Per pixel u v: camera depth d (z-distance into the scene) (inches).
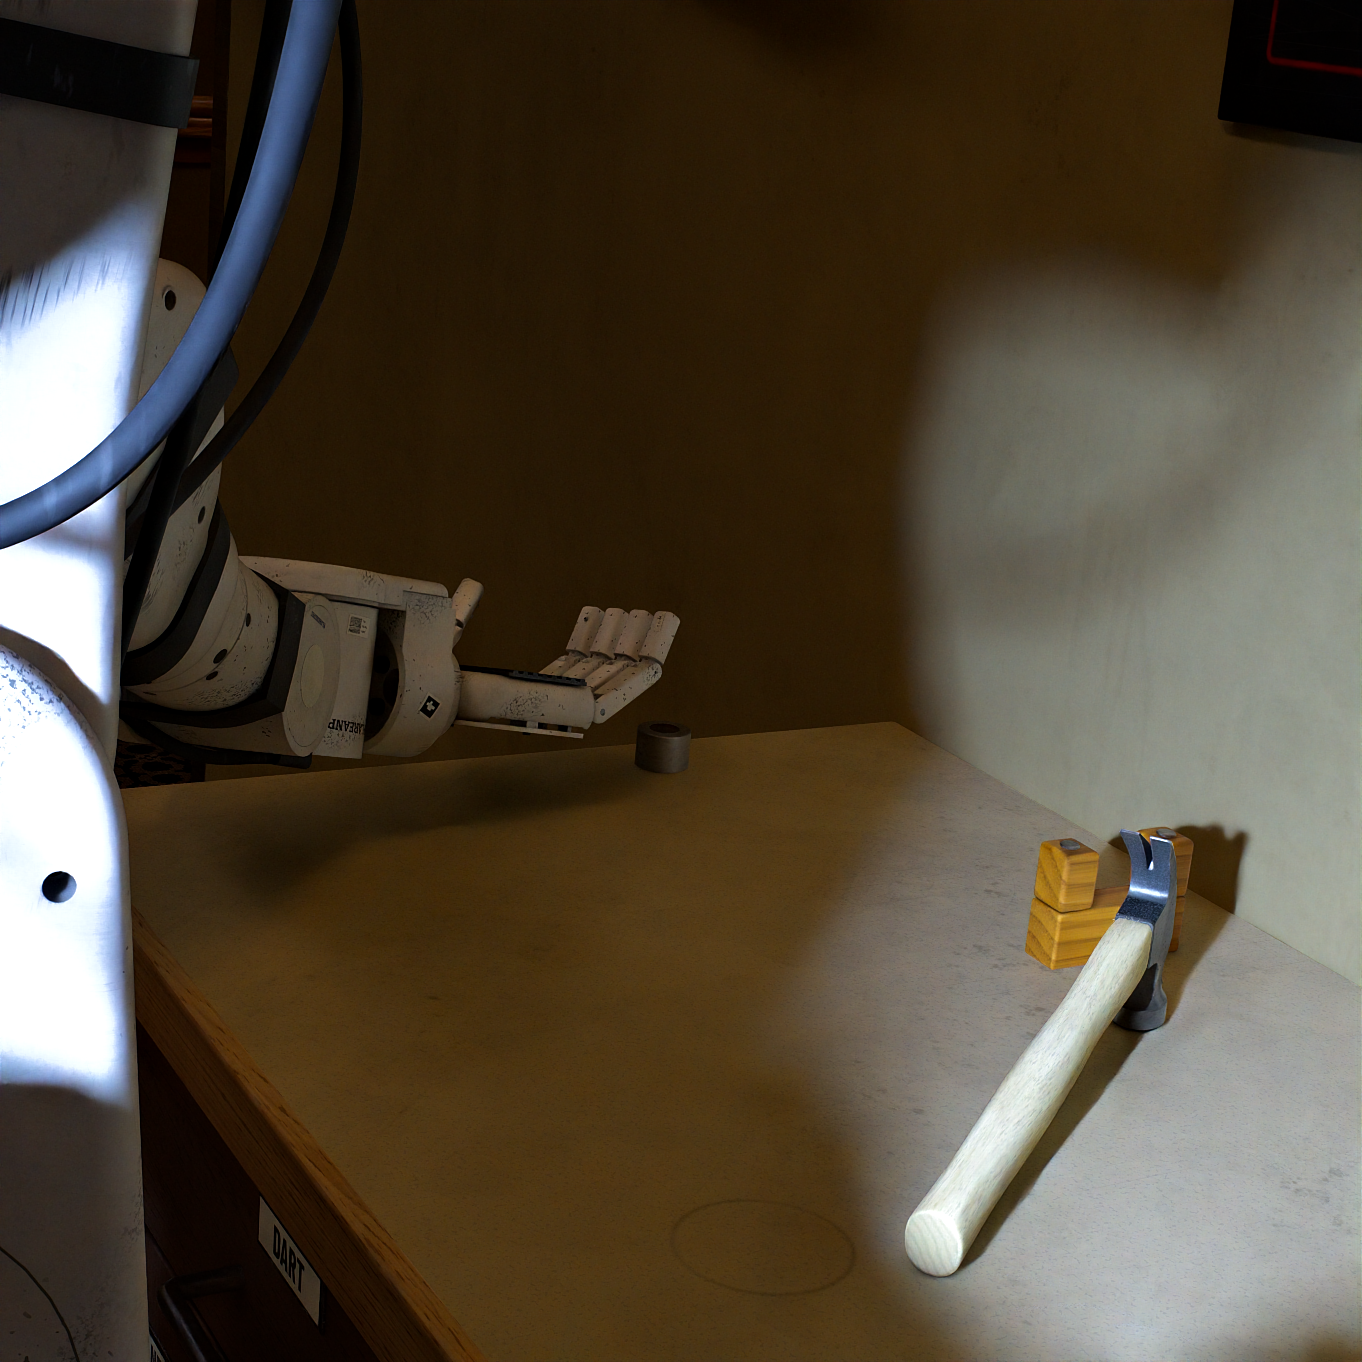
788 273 64.37
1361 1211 38.70
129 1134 21.31
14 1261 21.14
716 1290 34.76
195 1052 41.63
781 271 64.67
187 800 51.54
